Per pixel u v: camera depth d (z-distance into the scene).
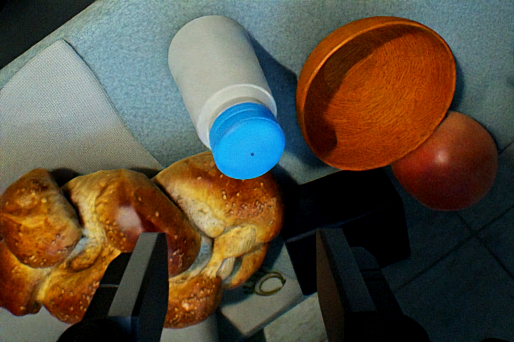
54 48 0.295
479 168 0.332
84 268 0.304
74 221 0.286
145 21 0.305
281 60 0.344
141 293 0.098
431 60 0.334
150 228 0.287
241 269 0.355
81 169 0.333
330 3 0.337
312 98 0.342
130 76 0.317
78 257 0.304
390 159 0.337
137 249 0.116
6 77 0.302
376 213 0.352
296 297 0.450
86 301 0.288
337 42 0.289
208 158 0.332
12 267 0.291
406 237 0.370
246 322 0.446
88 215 0.297
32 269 0.292
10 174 0.320
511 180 0.487
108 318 0.091
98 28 0.299
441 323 0.424
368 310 0.091
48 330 0.384
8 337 0.375
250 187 0.322
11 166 0.318
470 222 0.478
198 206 0.319
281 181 0.389
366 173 0.383
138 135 0.336
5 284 0.292
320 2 0.334
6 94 0.297
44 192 0.284
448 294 0.438
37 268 0.293
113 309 0.093
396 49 0.347
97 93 0.314
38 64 0.295
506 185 0.486
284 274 0.434
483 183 0.333
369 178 0.378
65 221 0.281
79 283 0.292
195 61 0.274
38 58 0.294
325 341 0.465
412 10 0.358
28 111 0.305
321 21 0.341
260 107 0.235
